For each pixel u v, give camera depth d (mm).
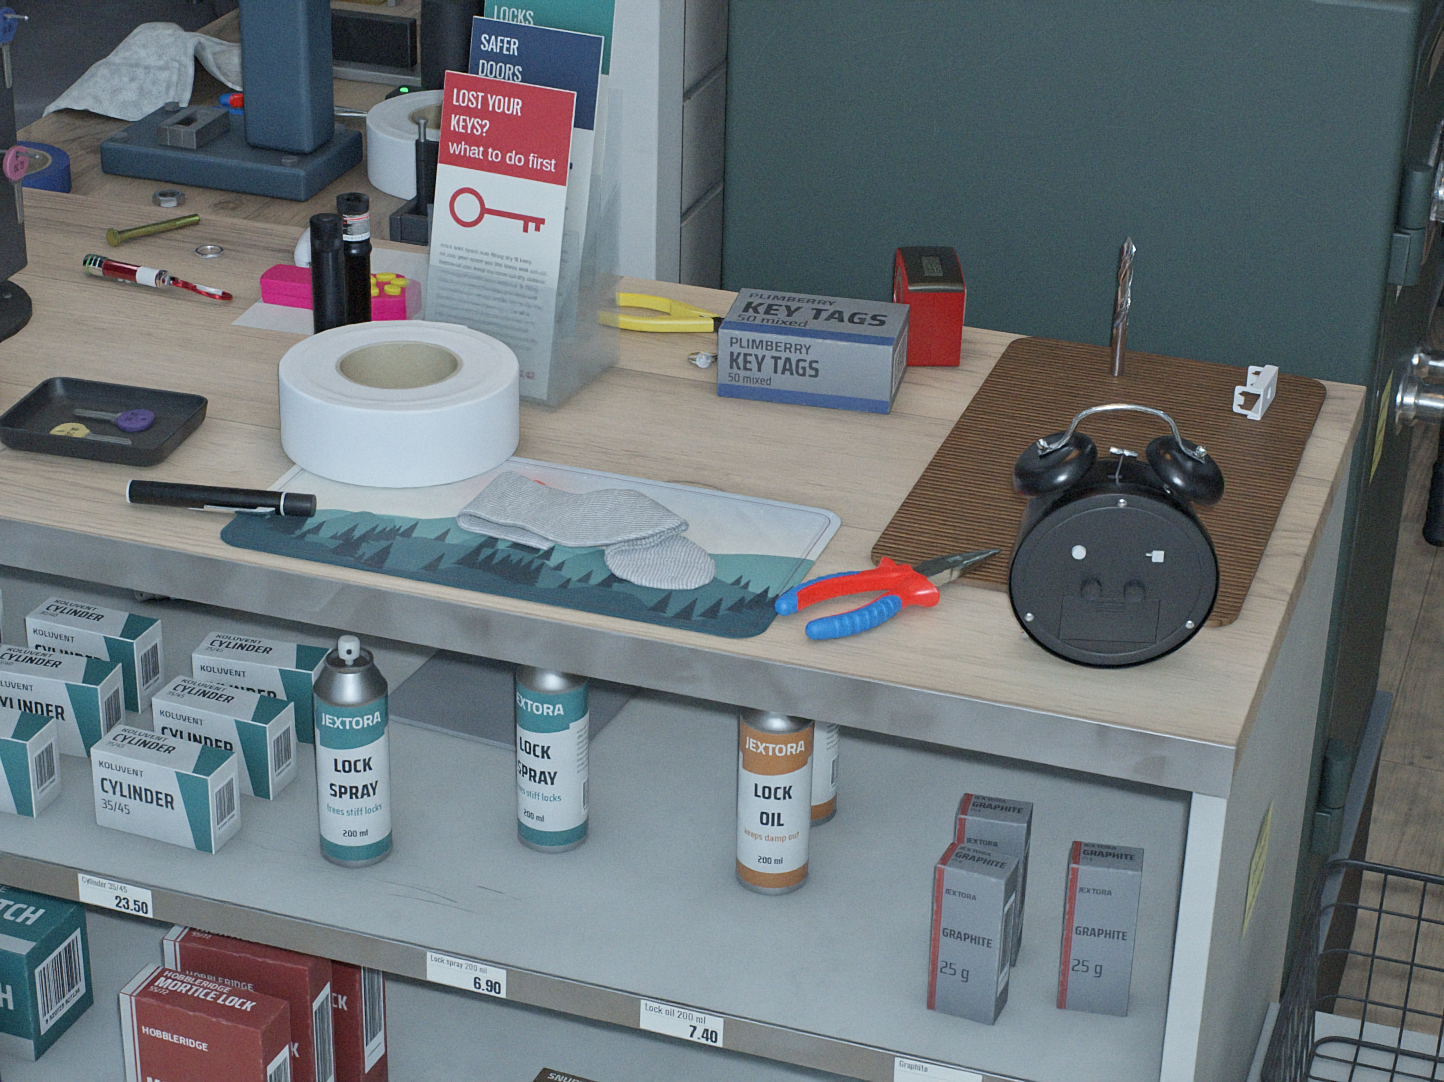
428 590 1741
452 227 1987
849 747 2168
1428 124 2315
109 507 1831
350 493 1854
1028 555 1635
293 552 1778
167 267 2202
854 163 2257
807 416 1981
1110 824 2080
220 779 2006
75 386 1966
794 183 2281
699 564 1766
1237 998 1926
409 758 2140
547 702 1975
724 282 2339
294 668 2129
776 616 1721
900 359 2013
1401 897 3141
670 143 2247
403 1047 2289
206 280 2180
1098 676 1665
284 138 2522
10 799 2054
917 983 1900
